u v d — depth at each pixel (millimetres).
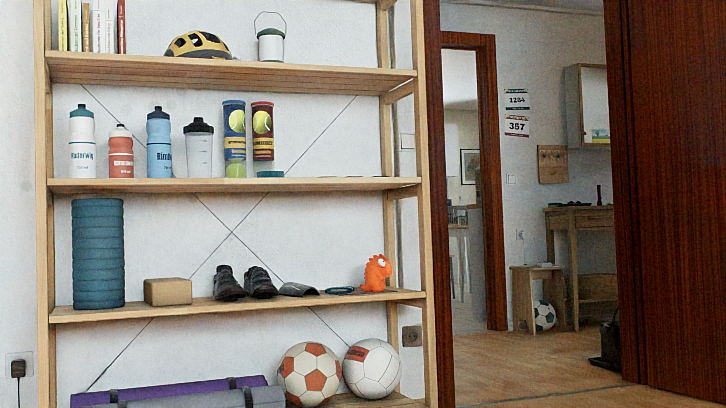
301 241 2594
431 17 2818
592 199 5242
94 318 1990
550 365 3608
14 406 2240
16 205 2273
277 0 2613
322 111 2650
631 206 3143
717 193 2703
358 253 2669
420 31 2392
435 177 2786
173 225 2439
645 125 3035
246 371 2499
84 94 2362
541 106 5130
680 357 2879
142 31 2439
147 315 2039
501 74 5028
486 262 4993
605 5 3282
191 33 2225
